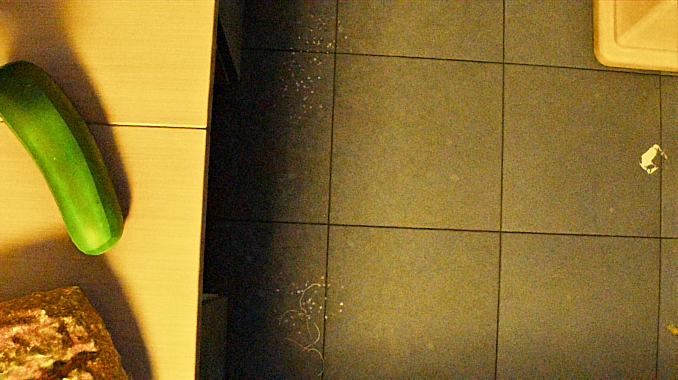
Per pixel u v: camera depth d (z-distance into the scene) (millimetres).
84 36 614
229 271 1458
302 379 1448
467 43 1507
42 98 563
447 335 1463
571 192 1492
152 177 607
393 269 1469
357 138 1485
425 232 1476
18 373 518
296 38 1495
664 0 1323
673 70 1502
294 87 1488
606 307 1478
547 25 1515
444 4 1511
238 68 1352
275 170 1475
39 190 603
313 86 1489
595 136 1502
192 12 618
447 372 1458
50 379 519
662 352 1475
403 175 1483
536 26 1514
